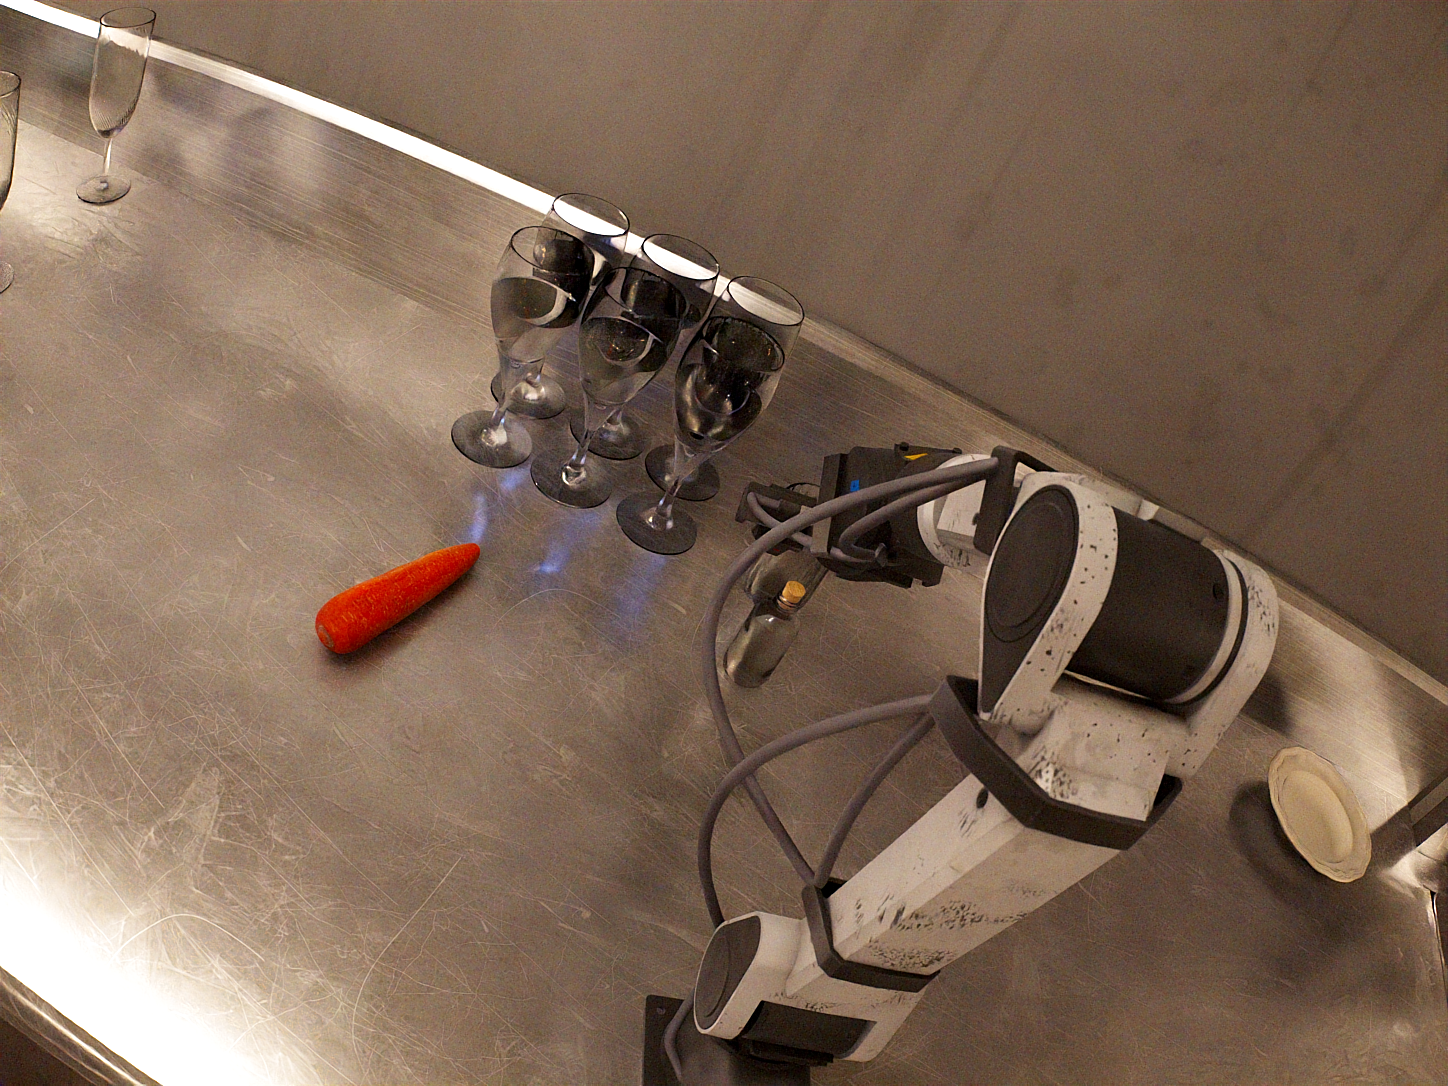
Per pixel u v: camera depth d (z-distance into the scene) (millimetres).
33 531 619
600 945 605
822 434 978
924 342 927
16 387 696
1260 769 997
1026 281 867
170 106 910
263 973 497
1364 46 650
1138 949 760
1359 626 967
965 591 1009
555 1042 546
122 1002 436
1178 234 804
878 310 919
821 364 934
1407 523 895
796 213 882
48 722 532
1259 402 872
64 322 771
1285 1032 740
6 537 603
